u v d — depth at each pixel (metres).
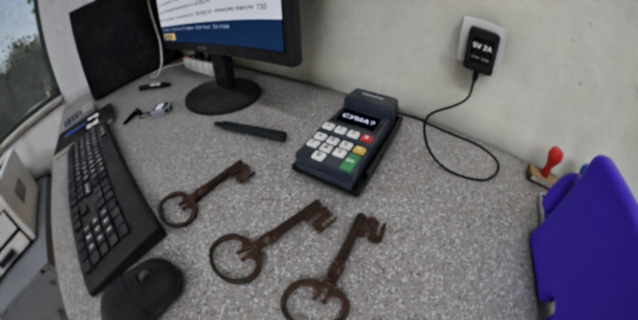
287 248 0.218
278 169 0.309
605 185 0.080
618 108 0.130
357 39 0.408
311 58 0.498
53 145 0.578
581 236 0.097
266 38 0.296
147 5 0.595
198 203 0.261
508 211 0.229
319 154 0.268
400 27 0.346
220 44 0.366
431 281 0.179
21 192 0.307
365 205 0.259
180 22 0.415
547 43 0.198
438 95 0.370
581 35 0.146
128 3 0.528
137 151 0.344
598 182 0.090
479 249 0.197
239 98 0.457
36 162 0.498
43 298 0.218
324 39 0.451
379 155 0.294
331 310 0.167
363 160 0.265
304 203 0.264
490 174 0.284
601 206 0.080
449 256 0.197
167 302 0.148
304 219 0.241
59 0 0.378
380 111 0.324
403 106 0.426
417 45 0.346
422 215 0.243
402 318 0.154
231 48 0.355
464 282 0.171
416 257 0.202
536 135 0.274
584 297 0.061
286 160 0.323
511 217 0.220
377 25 0.369
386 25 0.359
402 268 0.195
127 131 0.400
